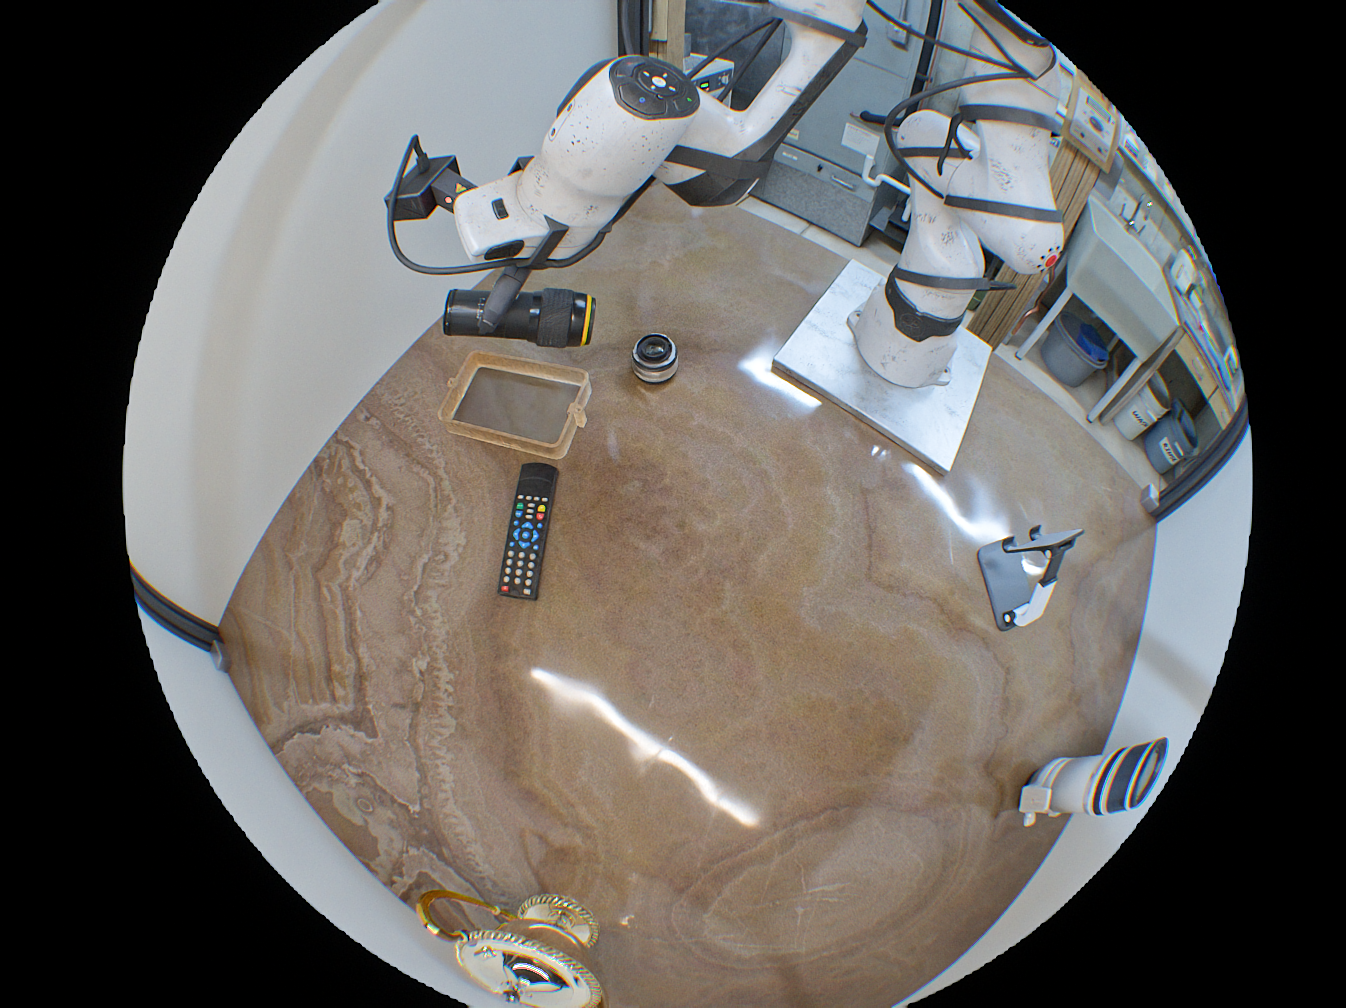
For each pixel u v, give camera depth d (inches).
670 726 20.61
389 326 26.05
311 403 23.09
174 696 8.71
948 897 15.75
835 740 20.37
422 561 23.14
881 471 26.01
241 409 17.85
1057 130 10.53
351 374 25.16
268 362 18.50
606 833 18.26
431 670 20.92
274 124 9.05
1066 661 21.43
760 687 21.44
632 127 10.23
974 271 20.03
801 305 30.61
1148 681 17.65
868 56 48.62
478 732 19.89
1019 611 21.93
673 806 19.00
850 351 28.41
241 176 9.47
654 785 19.41
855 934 15.33
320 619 21.29
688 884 17.21
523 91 22.20
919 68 43.93
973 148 15.03
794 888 17.04
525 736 20.03
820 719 20.81
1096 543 24.50
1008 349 76.24
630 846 18.03
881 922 15.55
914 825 18.22
